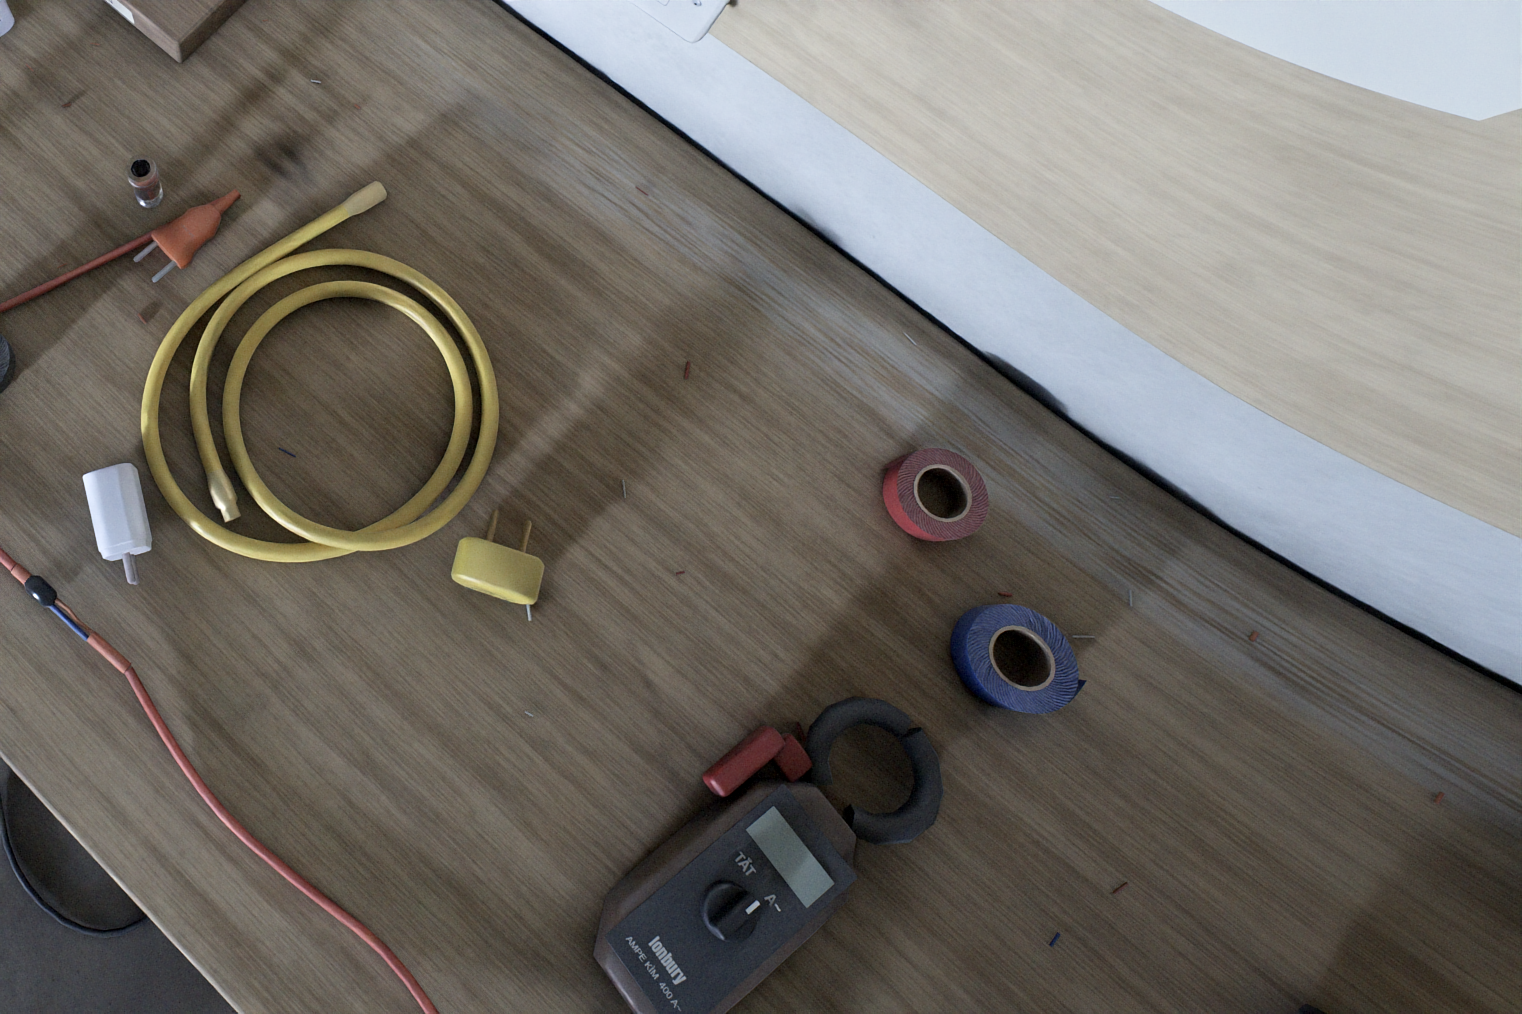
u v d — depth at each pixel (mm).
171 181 770
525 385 714
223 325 725
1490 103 411
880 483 686
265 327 722
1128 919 611
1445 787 635
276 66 797
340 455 703
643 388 711
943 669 650
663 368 715
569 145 769
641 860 622
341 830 633
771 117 692
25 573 676
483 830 630
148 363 727
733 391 709
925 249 678
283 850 631
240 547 676
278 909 621
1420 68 411
